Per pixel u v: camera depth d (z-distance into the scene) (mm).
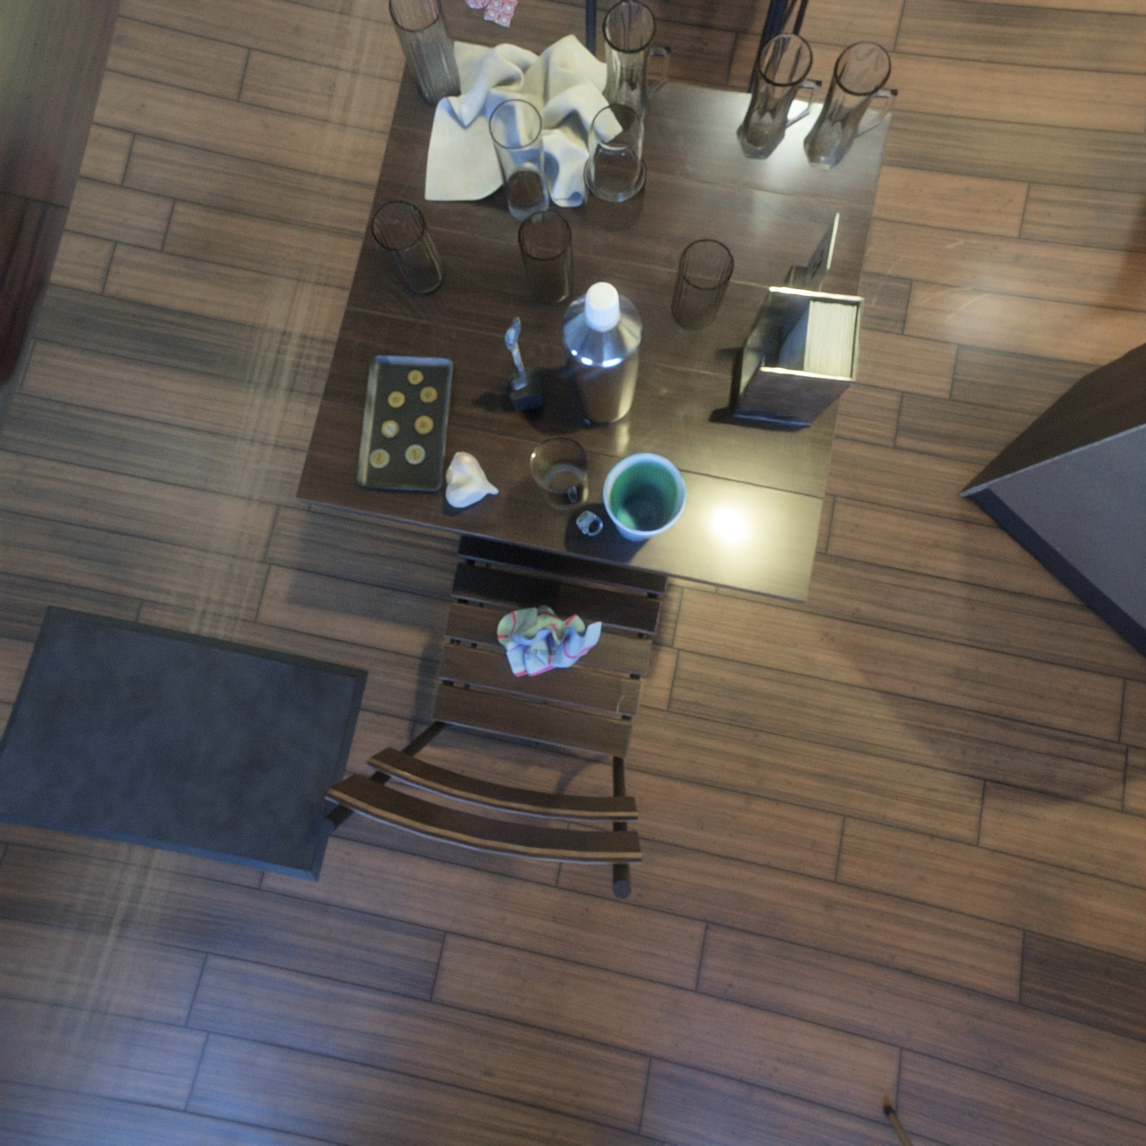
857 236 744
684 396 727
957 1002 1339
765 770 1401
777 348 716
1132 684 1404
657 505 688
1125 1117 1313
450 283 750
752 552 704
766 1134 1321
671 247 749
